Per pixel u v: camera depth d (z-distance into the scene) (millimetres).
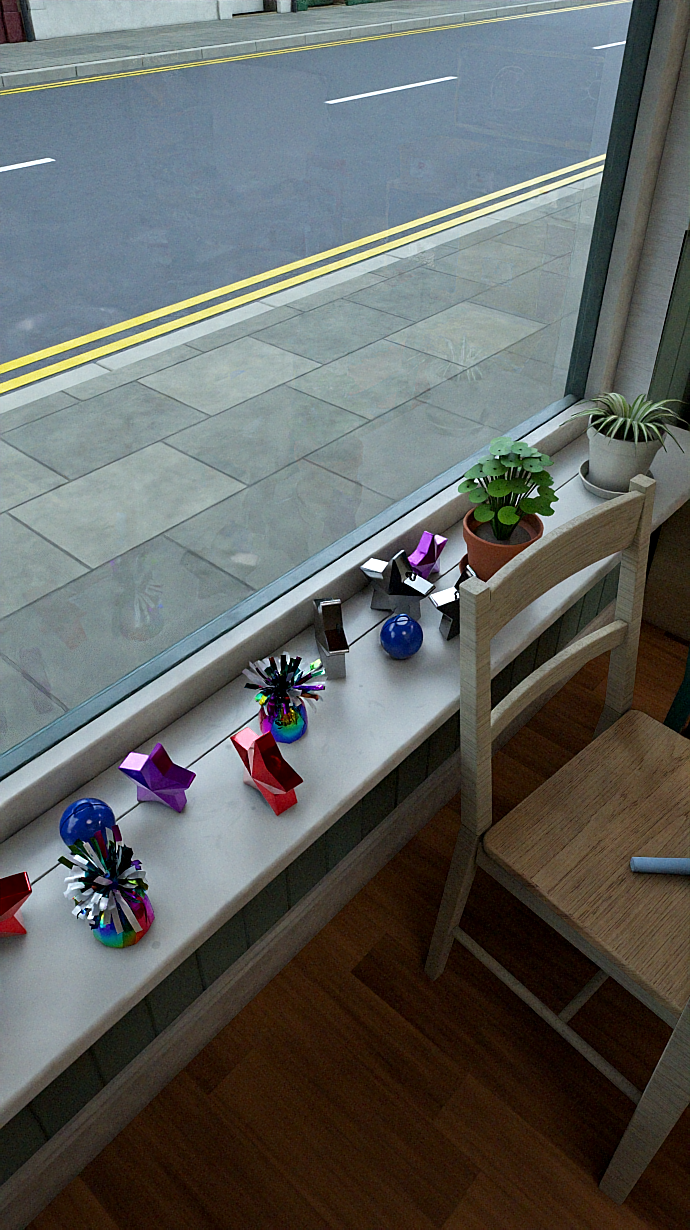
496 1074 1385
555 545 1090
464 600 1001
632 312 1648
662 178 1499
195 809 1017
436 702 1152
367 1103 1352
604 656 2145
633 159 1458
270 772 970
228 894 930
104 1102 1250
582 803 1240
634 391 1723
